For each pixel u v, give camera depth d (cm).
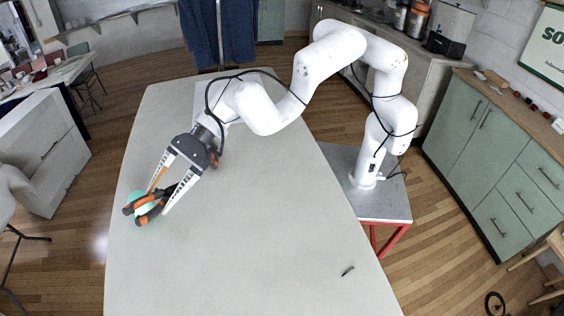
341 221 68.4
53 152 137.1
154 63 335.3
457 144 149.4
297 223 67.7
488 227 124.9
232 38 137.0
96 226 137.0
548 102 102.2
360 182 94.0
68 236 127.2
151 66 327.0
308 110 240.2
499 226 115.5
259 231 65.5
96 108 245.5
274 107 53.1
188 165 81.8
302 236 64.9
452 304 106.9
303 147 90.0
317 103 250.5
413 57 160.8
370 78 226.2
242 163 83.3
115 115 232.6
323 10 281.7
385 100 66.2
